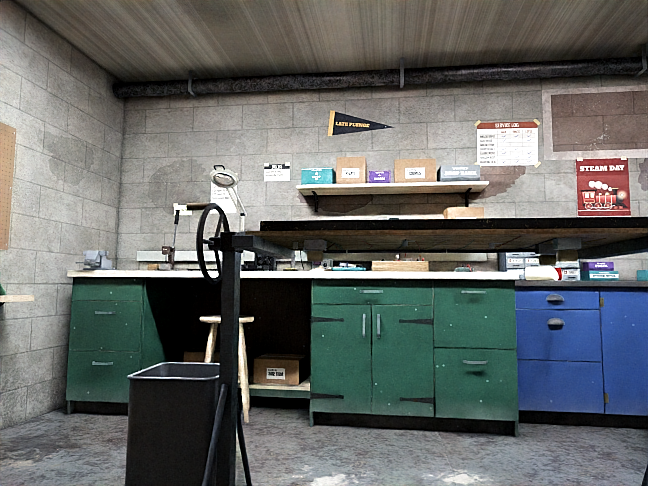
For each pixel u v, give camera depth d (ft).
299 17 9.314
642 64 10.201
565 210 10.675
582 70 10.400
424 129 11.295
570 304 9.065
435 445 7.849
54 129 9.853
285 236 4.163
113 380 9.382
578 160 10.728
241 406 10.280
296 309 11.294
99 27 9.739
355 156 11.469
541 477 6.557
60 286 10.013
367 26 9.615
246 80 11.436
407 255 10.944
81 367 9.502
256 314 11.419
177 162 12.104
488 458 7.271
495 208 10.893
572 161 10.752
